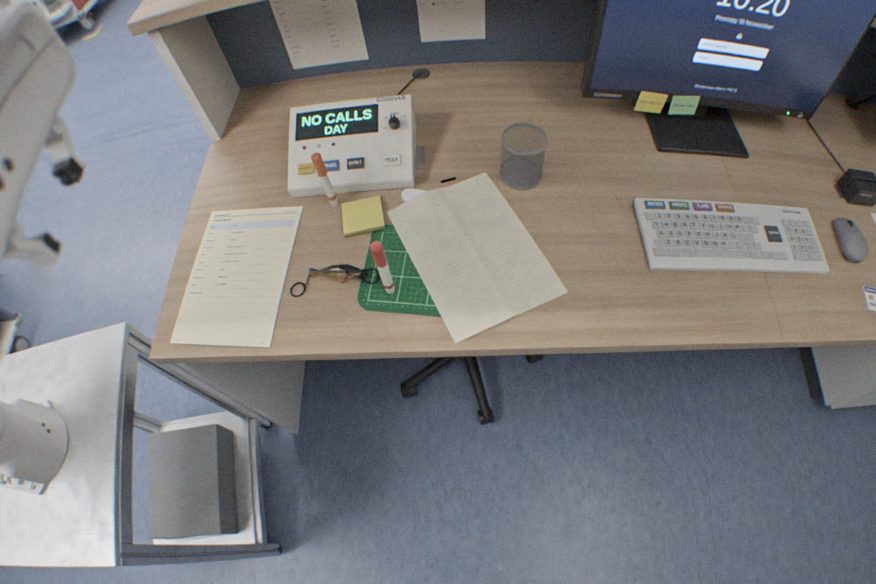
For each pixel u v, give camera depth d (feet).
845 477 4.084
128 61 8.264
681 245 2.452
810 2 1.761
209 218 2.874
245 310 2.569
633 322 2.363
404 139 2.713
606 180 2.725
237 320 2.550
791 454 4.264
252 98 3.330
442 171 2.837
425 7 2.812
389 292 2.498
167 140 6.877
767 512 4.080
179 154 6.687
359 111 2.722
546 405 4.729
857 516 3.906
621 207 2.641
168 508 3.794
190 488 3.852
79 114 7.712
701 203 2.532
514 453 4.576
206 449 3.979
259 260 2.691
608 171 2.752
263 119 3.206
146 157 6.780
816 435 4.300
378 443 4.723
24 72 0.637
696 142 2.766
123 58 8.369
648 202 2.553
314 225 2.760
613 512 4.272
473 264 2.552
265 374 4.056
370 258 2.623
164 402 5.080
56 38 0.705
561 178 2.751
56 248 0.778
